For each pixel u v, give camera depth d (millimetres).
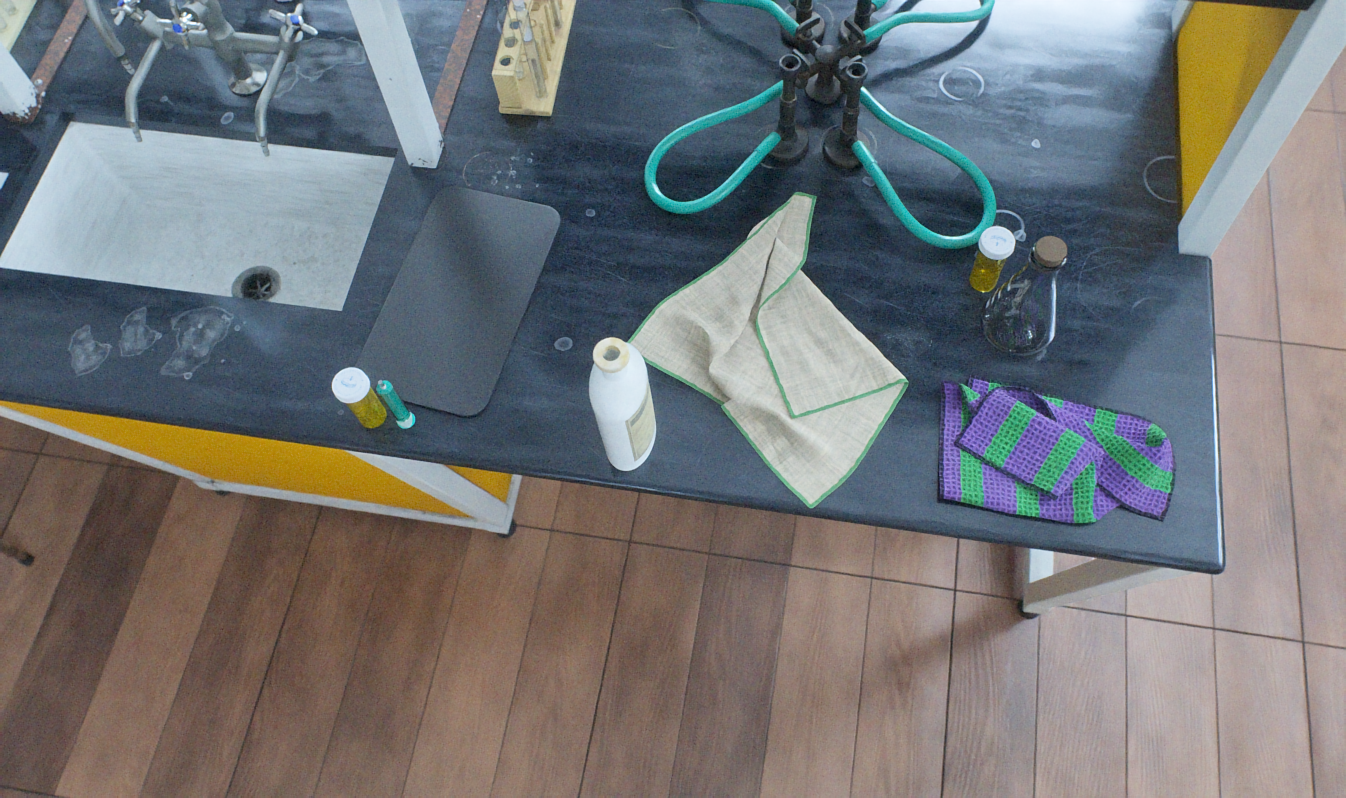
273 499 2088
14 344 1314
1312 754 1805
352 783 1853
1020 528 1158
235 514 2078
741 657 1917
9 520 2096
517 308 1299
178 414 1263
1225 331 2153
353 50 1496
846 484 1188
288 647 1961
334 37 1508
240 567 2031
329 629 1972
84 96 1482
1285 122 1103
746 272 1297
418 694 1914
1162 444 1153
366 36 1219
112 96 1480
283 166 1496
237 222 1621
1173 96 1399
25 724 1922
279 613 1989
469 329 1289
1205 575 1943
